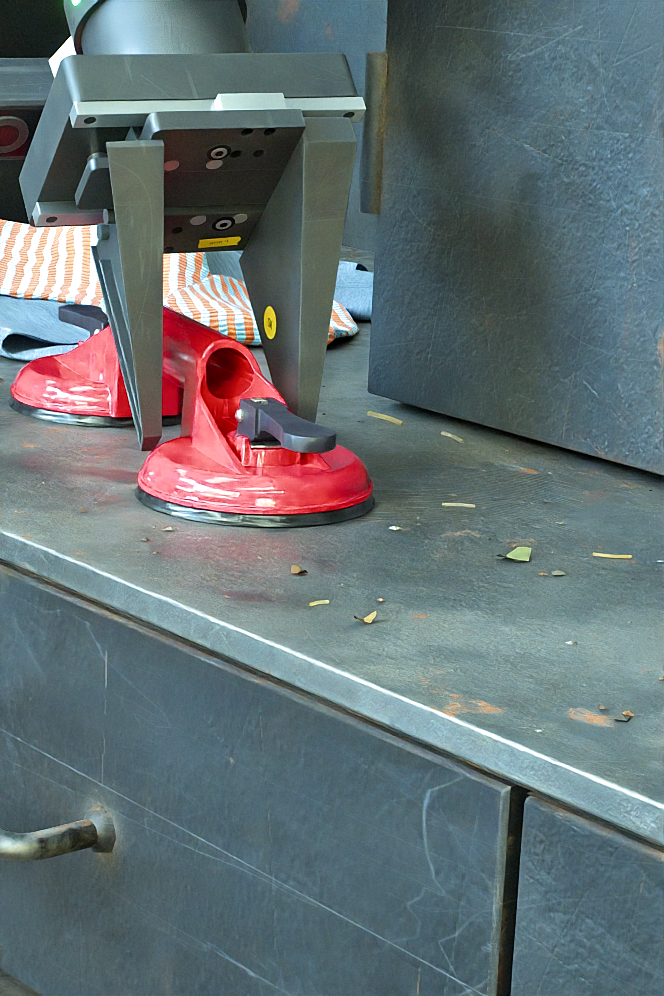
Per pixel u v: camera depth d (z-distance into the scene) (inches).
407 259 35.47
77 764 32.19
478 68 33.89
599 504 31.28
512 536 29.47
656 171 31.54
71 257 42.99
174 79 30.55
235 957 29.94
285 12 54.13
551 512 30.71
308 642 24.88
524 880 25.69
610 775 21.48
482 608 26.39
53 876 33.01
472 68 33.98
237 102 30.47
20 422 34.36
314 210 31.04
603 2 31.91
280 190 31.60
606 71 32.02
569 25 32.44
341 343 41.69
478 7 33.73
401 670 24.13
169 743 30.48
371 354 36.34
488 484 32.06
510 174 33.64
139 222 30.12
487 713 22.97
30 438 33.40
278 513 29.28
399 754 27.03
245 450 29.98
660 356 31.88
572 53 32.46
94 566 27.27
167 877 30.88
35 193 31.74
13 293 41.95
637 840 24.48
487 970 26.32
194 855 30.36
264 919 29.38
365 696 23.77
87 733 31.91
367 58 35.32
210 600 26.19
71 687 32.08
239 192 31.88
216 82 30.75
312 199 30.99
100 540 28.37
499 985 26.39
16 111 34.83
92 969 32.52
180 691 30.16
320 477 29.64
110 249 31.90
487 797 25.98
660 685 24.06
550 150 33.00
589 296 32.74
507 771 22.31
